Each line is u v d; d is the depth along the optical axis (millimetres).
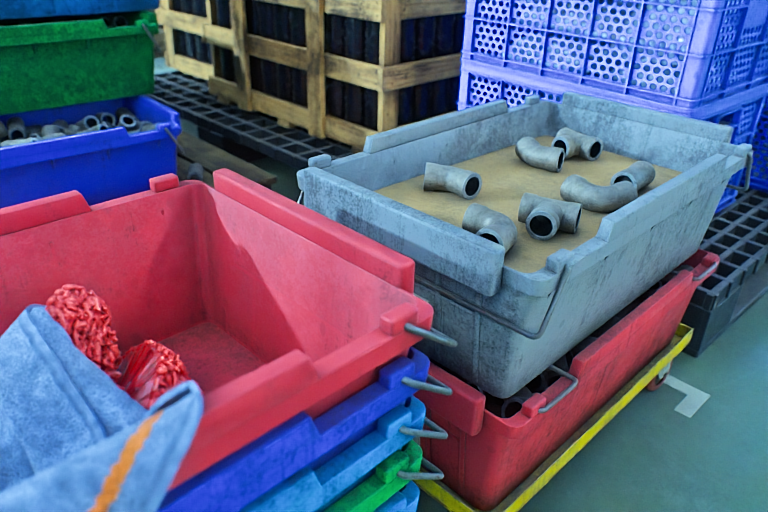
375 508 553
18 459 477
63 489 318
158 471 339
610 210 864
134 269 710
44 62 1513
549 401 731
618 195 857
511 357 682
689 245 997
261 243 675
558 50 1516
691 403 1180
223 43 2216
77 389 478
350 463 505
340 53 1861
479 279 632
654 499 984
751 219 1563
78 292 542
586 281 730
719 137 1000
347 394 497
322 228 595
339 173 874
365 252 559
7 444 478
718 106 1324
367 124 1851
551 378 862
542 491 992
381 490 549
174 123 1558
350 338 602
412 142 961
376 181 929
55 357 483
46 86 1540
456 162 1049
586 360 766
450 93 2036
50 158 1369
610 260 758
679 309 1067
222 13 2214
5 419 468
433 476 596
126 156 1494
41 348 484
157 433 351
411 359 540
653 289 1039
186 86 2557
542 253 758
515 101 1552
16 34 1437
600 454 1063
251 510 437
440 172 902
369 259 557
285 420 425
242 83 2177
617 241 699
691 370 1268
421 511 953
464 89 1653
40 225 629
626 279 838
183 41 2674
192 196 736
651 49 1281
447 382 723
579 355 773
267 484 435
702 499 986
